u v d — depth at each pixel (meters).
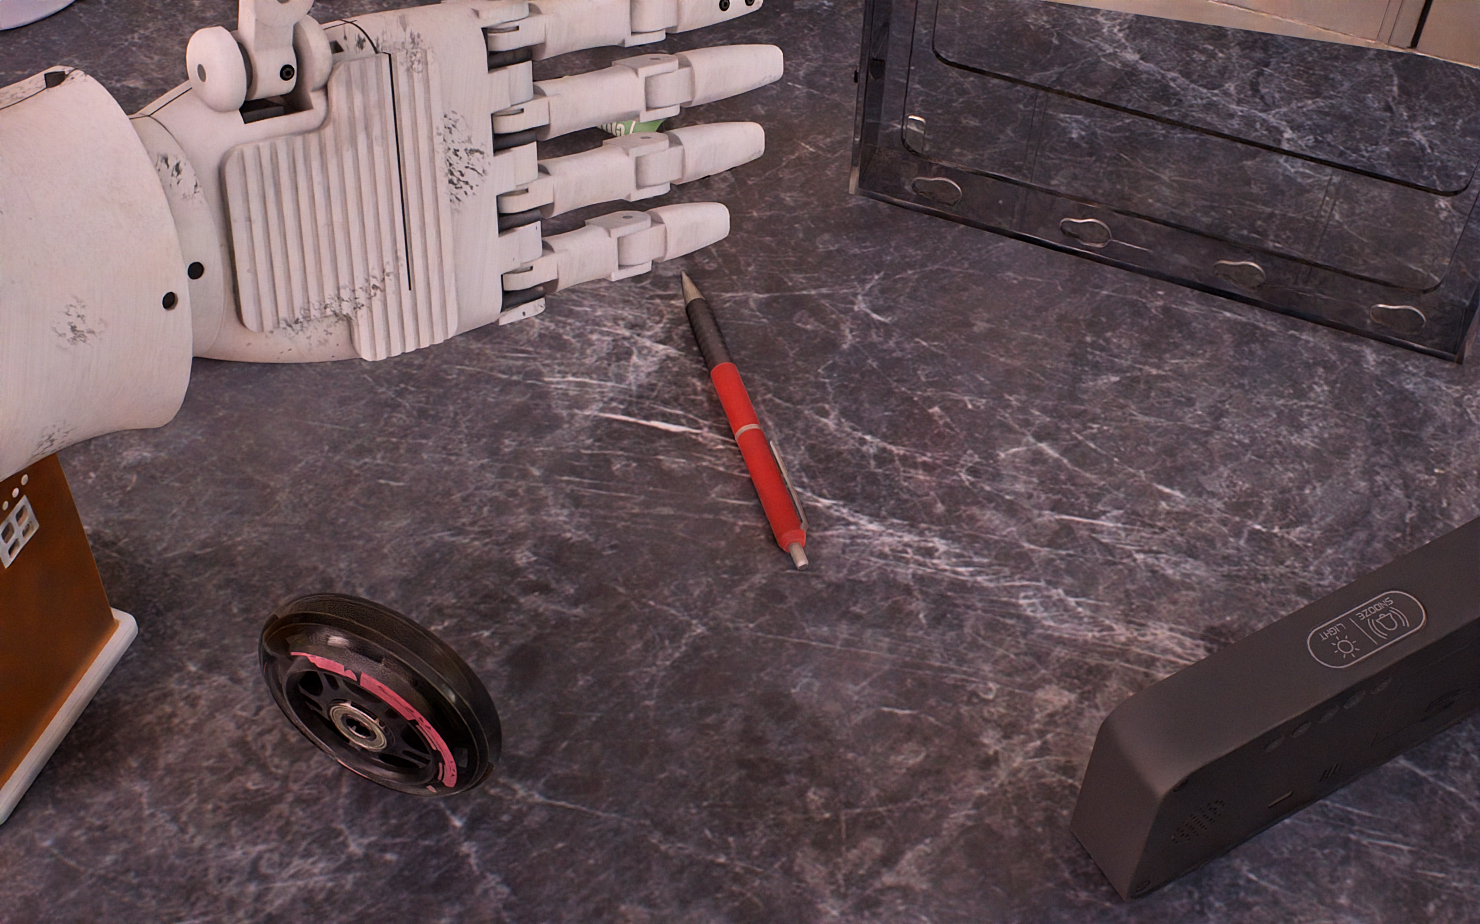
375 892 0.606
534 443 0.717
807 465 0.714
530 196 0.507
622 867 0.614
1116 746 0.568
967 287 0.771
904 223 0.792
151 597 0.671
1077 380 0.743
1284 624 0.585
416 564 0.682
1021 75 0.849
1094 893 0.613
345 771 0.632
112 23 0.854
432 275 0.481
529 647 0.663
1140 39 0.866
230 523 0.691
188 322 0.417
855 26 0.866
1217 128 0.832
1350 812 0.633
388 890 0.607
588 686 0.654
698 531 0.694
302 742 0.638
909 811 0.629
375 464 0.709
